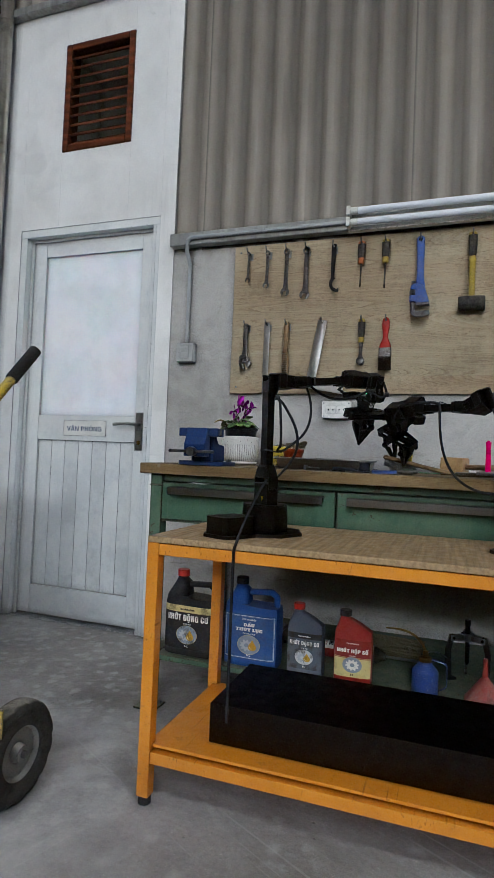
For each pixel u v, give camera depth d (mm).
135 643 2684
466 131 2398
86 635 2769
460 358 2335
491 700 1678
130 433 2927
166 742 1484
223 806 1471
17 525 3118
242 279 2675
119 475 2952
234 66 2765
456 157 2421
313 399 2554
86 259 3088
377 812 1271
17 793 1430
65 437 3060
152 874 1225
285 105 2675
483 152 2383
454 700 1574
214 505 1962
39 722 1500
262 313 2633
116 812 1429
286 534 1550
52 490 3088
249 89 2756
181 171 2835
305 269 2534
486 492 1564
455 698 1587
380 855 1313
